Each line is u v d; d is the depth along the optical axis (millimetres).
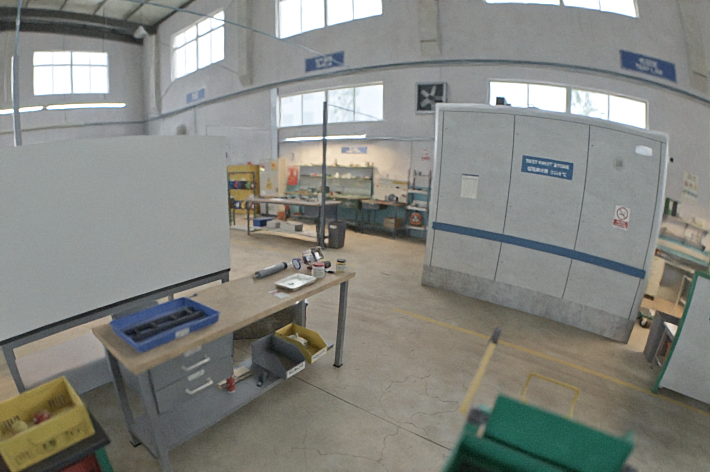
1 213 1351
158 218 2027
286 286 2041
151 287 2129
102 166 1670
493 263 3778
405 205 7503
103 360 2378
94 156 1619
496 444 814
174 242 2162
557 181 2930
